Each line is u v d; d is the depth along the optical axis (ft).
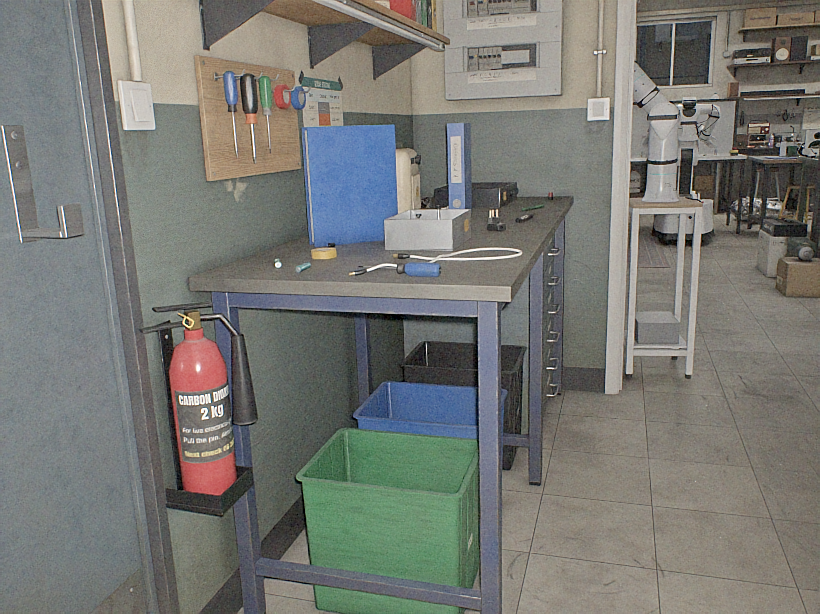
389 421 6.373
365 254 5.505
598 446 8.380
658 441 8.458
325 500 5.359
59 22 3.825
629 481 7.534
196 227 4.931
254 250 5.727
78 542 4.096
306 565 5.369
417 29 6.997
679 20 29.661
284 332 6.296
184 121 4.753
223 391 4.561
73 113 3.945
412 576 5.317
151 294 4.479
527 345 8.507
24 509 3.710
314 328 6.919
